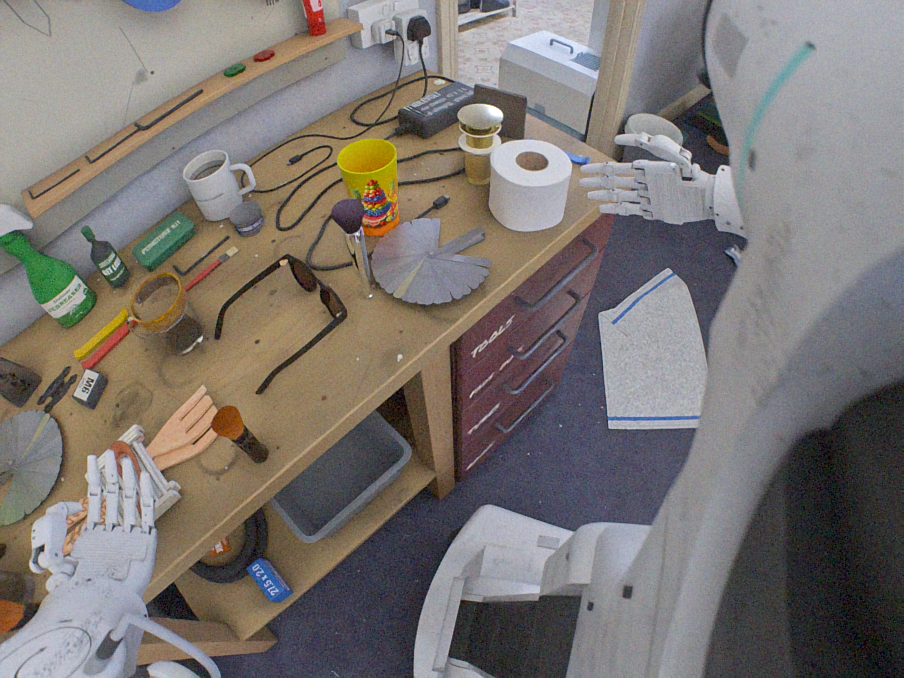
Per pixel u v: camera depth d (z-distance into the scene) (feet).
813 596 0.211
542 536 3.156
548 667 1.167
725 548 0.330
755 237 0.284
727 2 0.347
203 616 3.130
